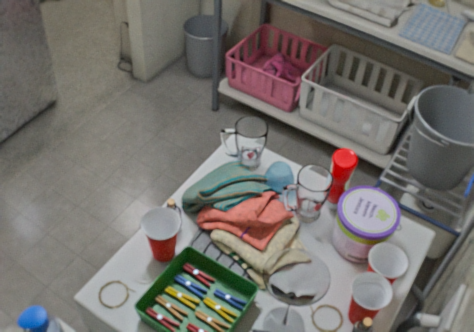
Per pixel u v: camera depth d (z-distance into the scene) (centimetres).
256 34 312.6
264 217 110.7
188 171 263.1
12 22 237.2
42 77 272.1
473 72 193.7
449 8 226.1
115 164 263.4
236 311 102.9
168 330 94.2
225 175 116.6
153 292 102.1
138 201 248.0
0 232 229.7
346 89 289.2
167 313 101.6
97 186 252.7
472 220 129.7
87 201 245.9
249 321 101.9
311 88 286.3
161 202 248.5
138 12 275.8
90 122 283.6
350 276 110.3
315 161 273.2
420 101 171.5
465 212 176.1
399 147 188.9
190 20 307.5
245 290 105.0
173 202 108.5
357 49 279.7
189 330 98.8
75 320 203.4
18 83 258.4
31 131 276.2
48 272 217.7
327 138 262.3
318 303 105.5
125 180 256.5
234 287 106.4
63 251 225.7
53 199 245.3
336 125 261.1
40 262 220.8
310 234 117.4
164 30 302.1
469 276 106.9
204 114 293.2
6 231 230.4
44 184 251.3
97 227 236.0
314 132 264.7
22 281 213.5
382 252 104.6
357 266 112.1
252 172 129.3
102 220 238.9
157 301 102.3
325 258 113.2
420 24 212.3
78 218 238.7
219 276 107.5
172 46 317.0
